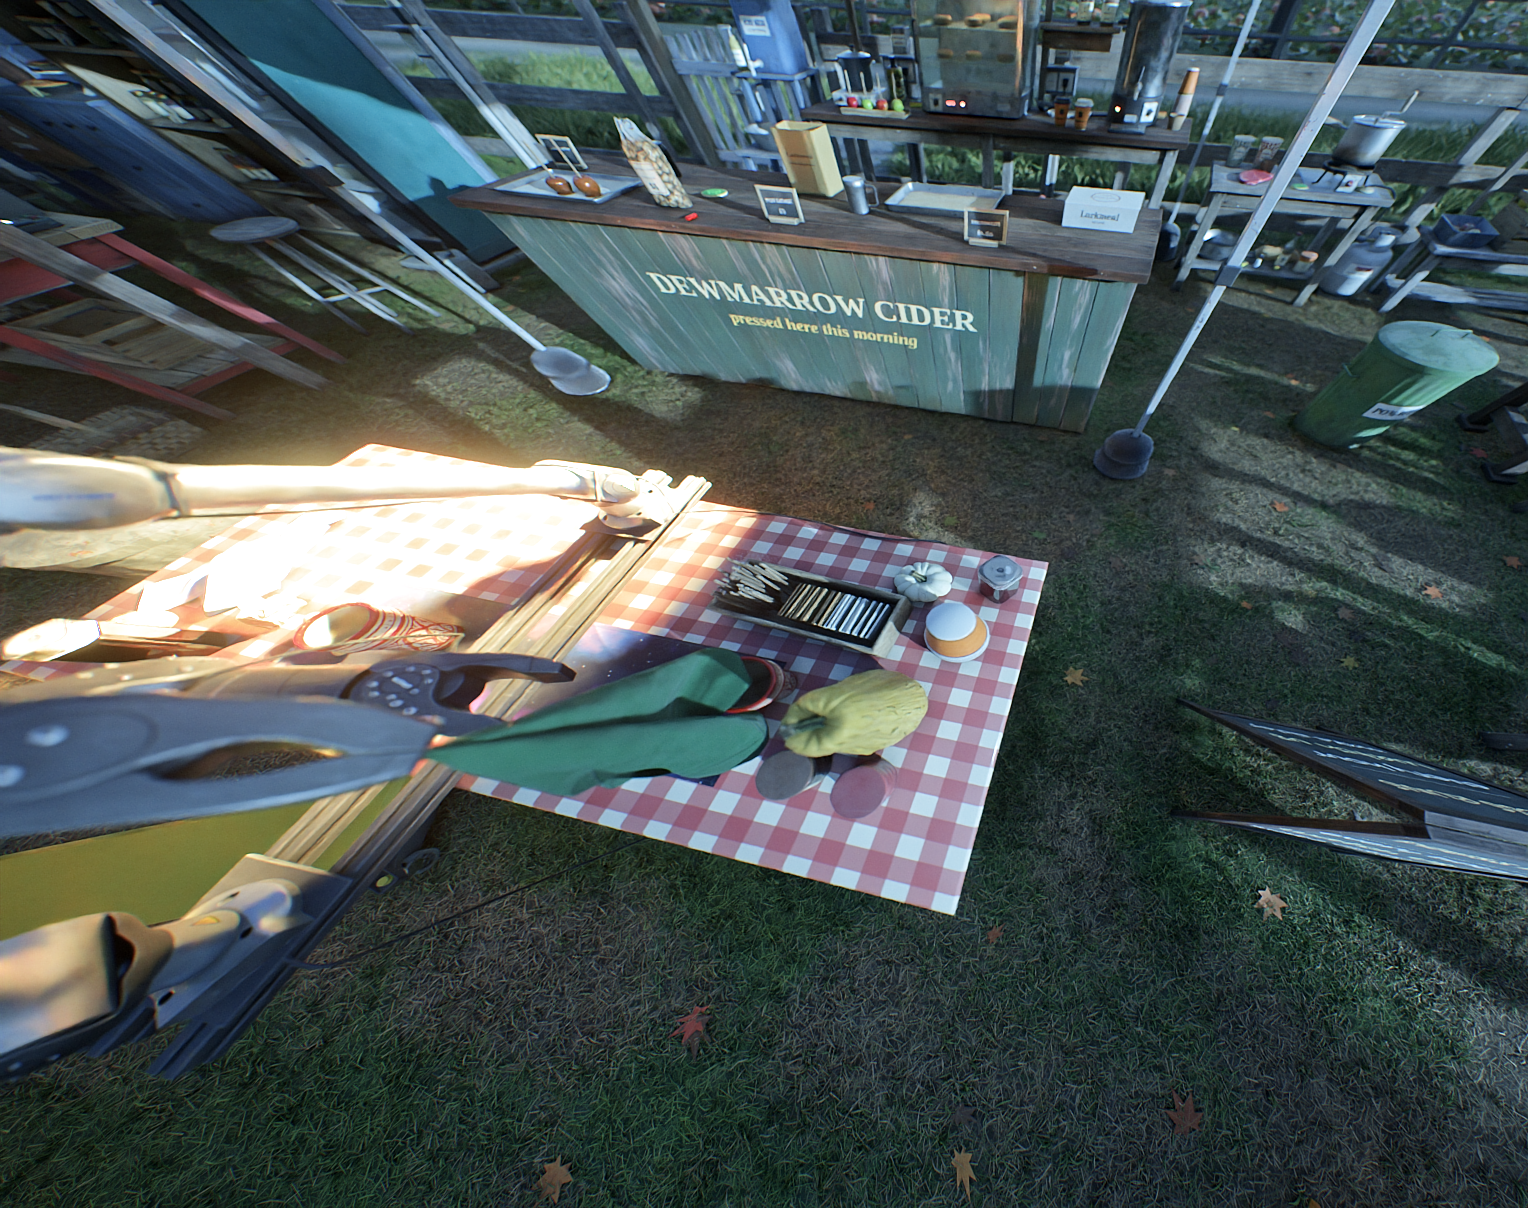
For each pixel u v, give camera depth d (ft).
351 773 0.698
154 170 9.316
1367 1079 3.072
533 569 2.229
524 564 2.245
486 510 2.440
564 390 7.048
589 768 1.070
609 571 2.135
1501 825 1.842
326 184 4.433
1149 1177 2.811
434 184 8.493
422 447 6.368
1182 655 4.860
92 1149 2.802
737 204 4.943
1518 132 17.306
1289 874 3.736
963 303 5.015
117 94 8.232
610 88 17.788
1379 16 2.205
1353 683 4.710
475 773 0.877
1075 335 5.130
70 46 7.397
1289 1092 3.039
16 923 2.217
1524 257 7.903
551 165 5.562
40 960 1.052
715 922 3.477
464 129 14.363
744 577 1.849
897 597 1.932
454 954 3.347
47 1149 2.777
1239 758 4.259
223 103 3.850
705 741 1.373
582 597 2.045
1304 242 11.381
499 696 1.795
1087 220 4.684
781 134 4.632
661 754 1.235
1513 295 9.168
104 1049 1.218
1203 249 9.092
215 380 6.534
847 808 1.469
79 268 5.200
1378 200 7.416
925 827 1.630
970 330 5.364
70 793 0.540
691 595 2.164
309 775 0.667
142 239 10.136
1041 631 4.951
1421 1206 2.775
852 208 4.811
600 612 2.083
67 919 2.330
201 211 10.212
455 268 8.564
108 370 5.781
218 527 3.628
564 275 5.831
